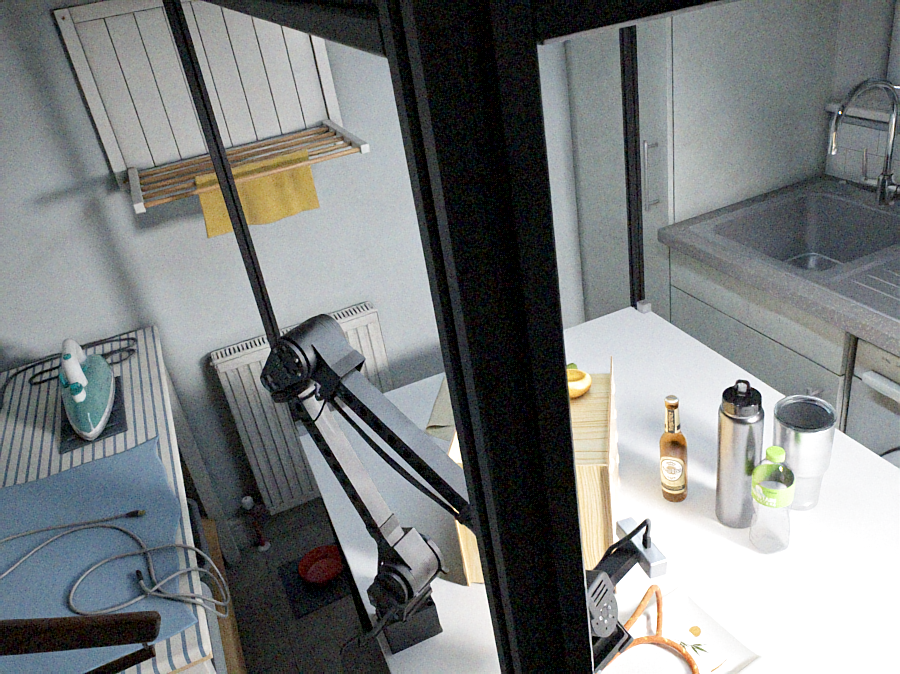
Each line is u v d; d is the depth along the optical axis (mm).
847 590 1177
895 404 1579
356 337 2287
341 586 2294
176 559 1244
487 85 185
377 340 2320
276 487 2384
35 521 1390
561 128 2386
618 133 2154
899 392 1524
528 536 245
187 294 2114
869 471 1394
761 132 2073
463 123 179
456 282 199
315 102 2040
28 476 1524
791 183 2195
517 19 174
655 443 1557
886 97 2084
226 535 2381
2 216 1851
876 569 1203
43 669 1084
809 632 1124
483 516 260
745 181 2120
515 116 184
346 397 1017
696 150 2007
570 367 1796
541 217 198
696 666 1086
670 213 2058
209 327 2178
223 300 2163
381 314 2389
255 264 1593
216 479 2384
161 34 1828
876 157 2053
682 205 2062
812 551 1254
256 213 1777
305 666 2063
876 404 1627
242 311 2199
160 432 1594
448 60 172
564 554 256
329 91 2029
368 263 2301
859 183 2125
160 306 2097
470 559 1269
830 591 1180
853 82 2136
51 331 2005
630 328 1976
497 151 193
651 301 2277
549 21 177
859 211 2001
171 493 1400
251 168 1741
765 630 1138
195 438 2299
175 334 2145
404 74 189
